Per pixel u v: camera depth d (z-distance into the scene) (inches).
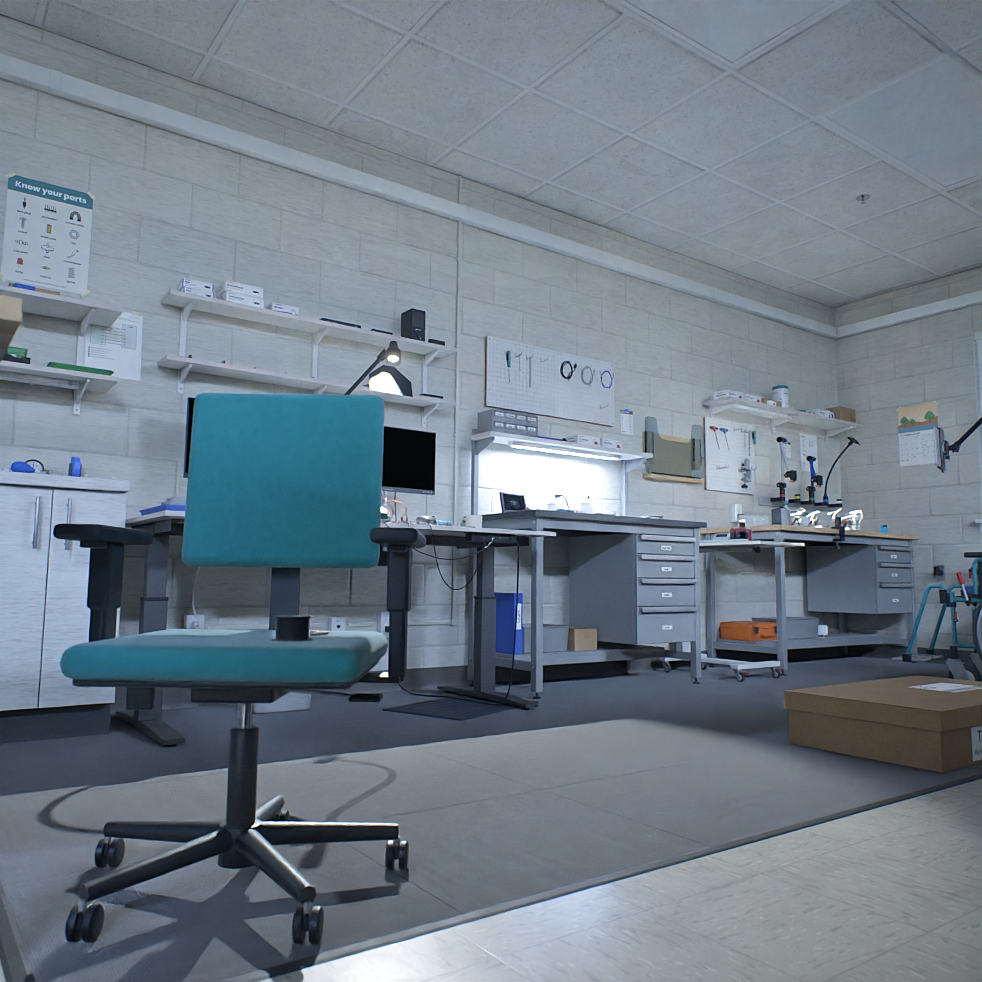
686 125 153.88
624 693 155.57
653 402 203.74
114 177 133.46
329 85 142.69
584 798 80.13
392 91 144.21
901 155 164.55
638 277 203.83
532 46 131.63
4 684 101.46
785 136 157.28
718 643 204.40
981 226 195.70
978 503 216.61
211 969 44.37
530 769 92.16
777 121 152.21
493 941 48.20
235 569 139.58
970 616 216.15
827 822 73.01
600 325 195.26
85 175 130.91
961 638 217.56
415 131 157.42
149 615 112.71
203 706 134.19
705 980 43.78
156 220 136.95
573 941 48.33
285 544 66.60
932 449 227.30
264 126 149.52
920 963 46.03
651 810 76.20
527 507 169.24
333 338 153.99
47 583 105.14
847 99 145.02
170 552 133.63
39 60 128.39
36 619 104.07
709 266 221.37
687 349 212.96
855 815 75.32
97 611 57.57
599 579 172.40
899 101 146.16
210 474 67.68
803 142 159.35
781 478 225.31
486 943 47.93
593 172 172.03
